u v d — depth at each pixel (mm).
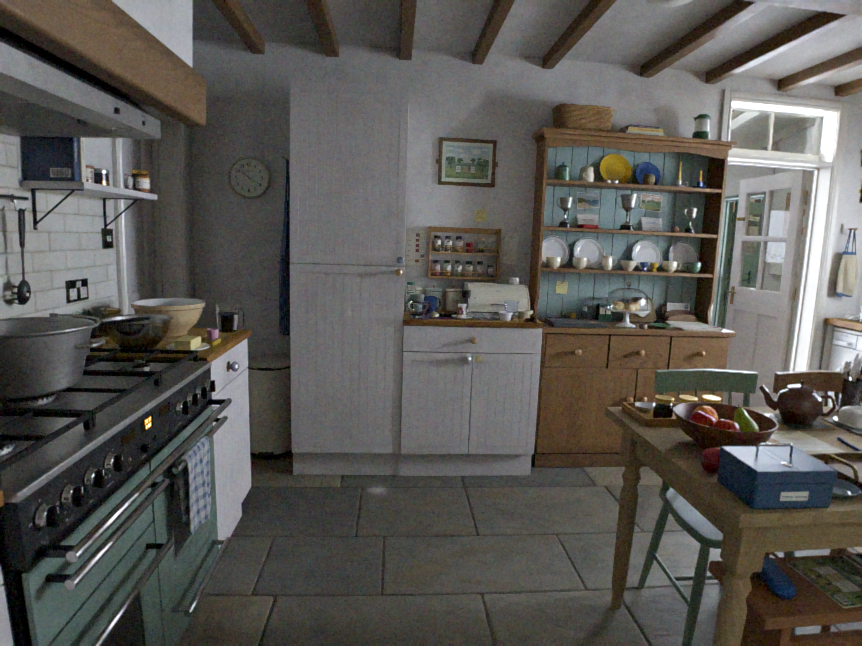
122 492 1222
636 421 1796
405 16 2581
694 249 3519
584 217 3440
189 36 1735
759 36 2749
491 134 3344
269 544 2332
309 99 2683
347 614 1908
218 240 3314
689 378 2008
